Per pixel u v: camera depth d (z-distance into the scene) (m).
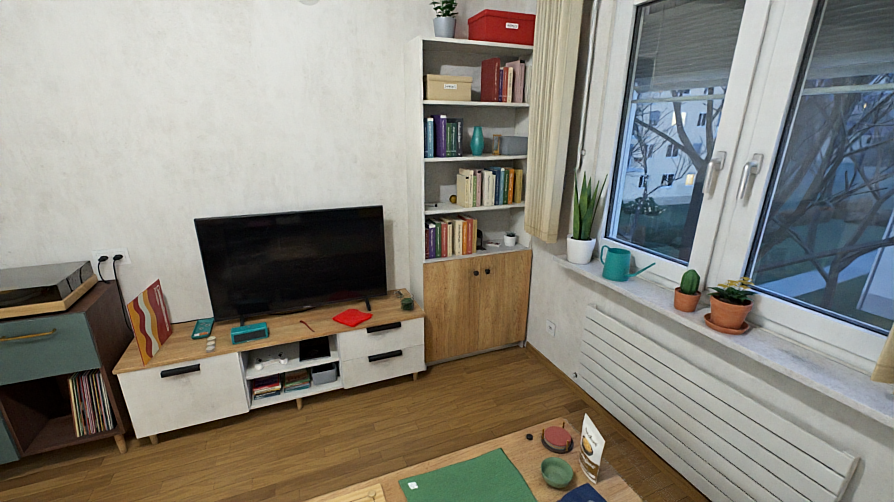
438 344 2.585
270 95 2.056
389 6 2.145
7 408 1.702
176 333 2.101
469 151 2.564
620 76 1.841
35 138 1.759
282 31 1.993
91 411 1.850
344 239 2.262
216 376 1.978
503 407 2.294
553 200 2.097
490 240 2.821
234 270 2.084
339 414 2.233
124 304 2.074
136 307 1.783
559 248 2.411
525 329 2.843
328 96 2.163
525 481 1.283
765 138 1.324
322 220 2.182
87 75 1.762
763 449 1.378
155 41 1.817
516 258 2.619
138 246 2.032
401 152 2.411
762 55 1.320
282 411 2.252
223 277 2.074
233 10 1.892
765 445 1.369
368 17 2.122
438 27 2.092
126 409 1.946
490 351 2.858
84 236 1.933
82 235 1.929
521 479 1.290
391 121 2.332
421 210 2.279
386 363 2.343
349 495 1.224
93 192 1.895
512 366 2.683
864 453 1.182
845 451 1.177
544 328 2.662
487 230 2.799
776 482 1.350
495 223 2.807
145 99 1.865
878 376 1.007
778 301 1.347
